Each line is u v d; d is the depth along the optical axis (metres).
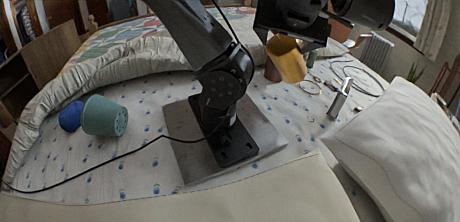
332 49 0.597
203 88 0.233
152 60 0.410
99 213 0.116
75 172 0.246
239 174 0.264
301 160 0.178
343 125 0.239
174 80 0.463
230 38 0.220
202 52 0.200
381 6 0.093
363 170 0.178
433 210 0.071
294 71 0.329
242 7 1.346
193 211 0.128
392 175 0.145
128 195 0.230
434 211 0.069
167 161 0.281
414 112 0.192
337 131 0.232
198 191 0.152
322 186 0.142
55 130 0.319
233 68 0.207
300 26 0.195
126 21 1.135
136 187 0.241
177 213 0.125
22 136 0.220
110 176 0.251
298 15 0.166
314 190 0.138
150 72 0.448
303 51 0.285
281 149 0.298
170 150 0.297
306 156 0.197
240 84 0.216
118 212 0.118
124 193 0.231
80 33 3.671
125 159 0.279
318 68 0.534
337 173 0.252
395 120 0.197
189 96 0.376
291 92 0.425
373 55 1.496
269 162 0.279
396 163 0.149
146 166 0.271
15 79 0.901
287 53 0.286
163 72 0.498
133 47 0.445
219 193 0.148
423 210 0.084
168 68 0.440
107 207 0.125
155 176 0.259
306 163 0.170
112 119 0.276
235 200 0.139
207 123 0.295
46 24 1.802
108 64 0.413
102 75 0.386
